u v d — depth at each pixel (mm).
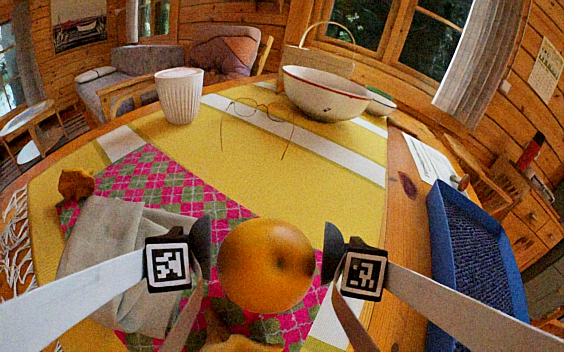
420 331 114
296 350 100
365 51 844
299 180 252
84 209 114
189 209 177
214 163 244
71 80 1386
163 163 217
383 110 541
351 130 433
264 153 284
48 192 125
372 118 570
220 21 1065
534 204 338
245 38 792
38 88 885
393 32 680
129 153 216
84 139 221
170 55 1117
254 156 273
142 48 1186
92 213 115
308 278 99
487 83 464
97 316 59
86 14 1018
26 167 675
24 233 72
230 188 217
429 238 214
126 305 82
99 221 114
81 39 1190
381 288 61
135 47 1233
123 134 252
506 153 590
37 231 86
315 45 917
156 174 200
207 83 924
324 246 89
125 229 119
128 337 73
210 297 120
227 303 119
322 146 337
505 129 545
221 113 364
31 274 56
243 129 328
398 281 55
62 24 776
